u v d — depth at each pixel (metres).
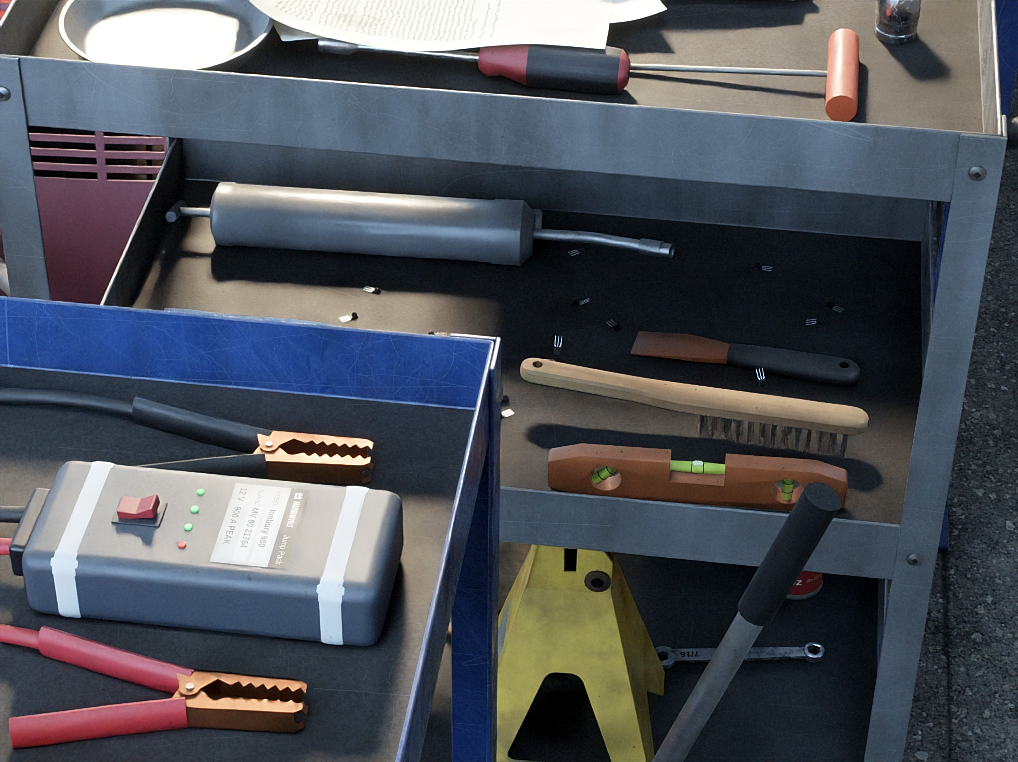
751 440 1.896
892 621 1.799
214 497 1.263
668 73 1.677
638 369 1.965
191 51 1.663
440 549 1.297
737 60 1.692
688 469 1.818
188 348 1.391
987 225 1.566
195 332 1.383
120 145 2.705
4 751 1.179
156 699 1.207
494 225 2.041
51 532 1.240
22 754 1.177
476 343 1.361
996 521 2.520
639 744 2.019
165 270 2.066
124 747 1.182
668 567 2.278
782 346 1.992
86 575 1.226
